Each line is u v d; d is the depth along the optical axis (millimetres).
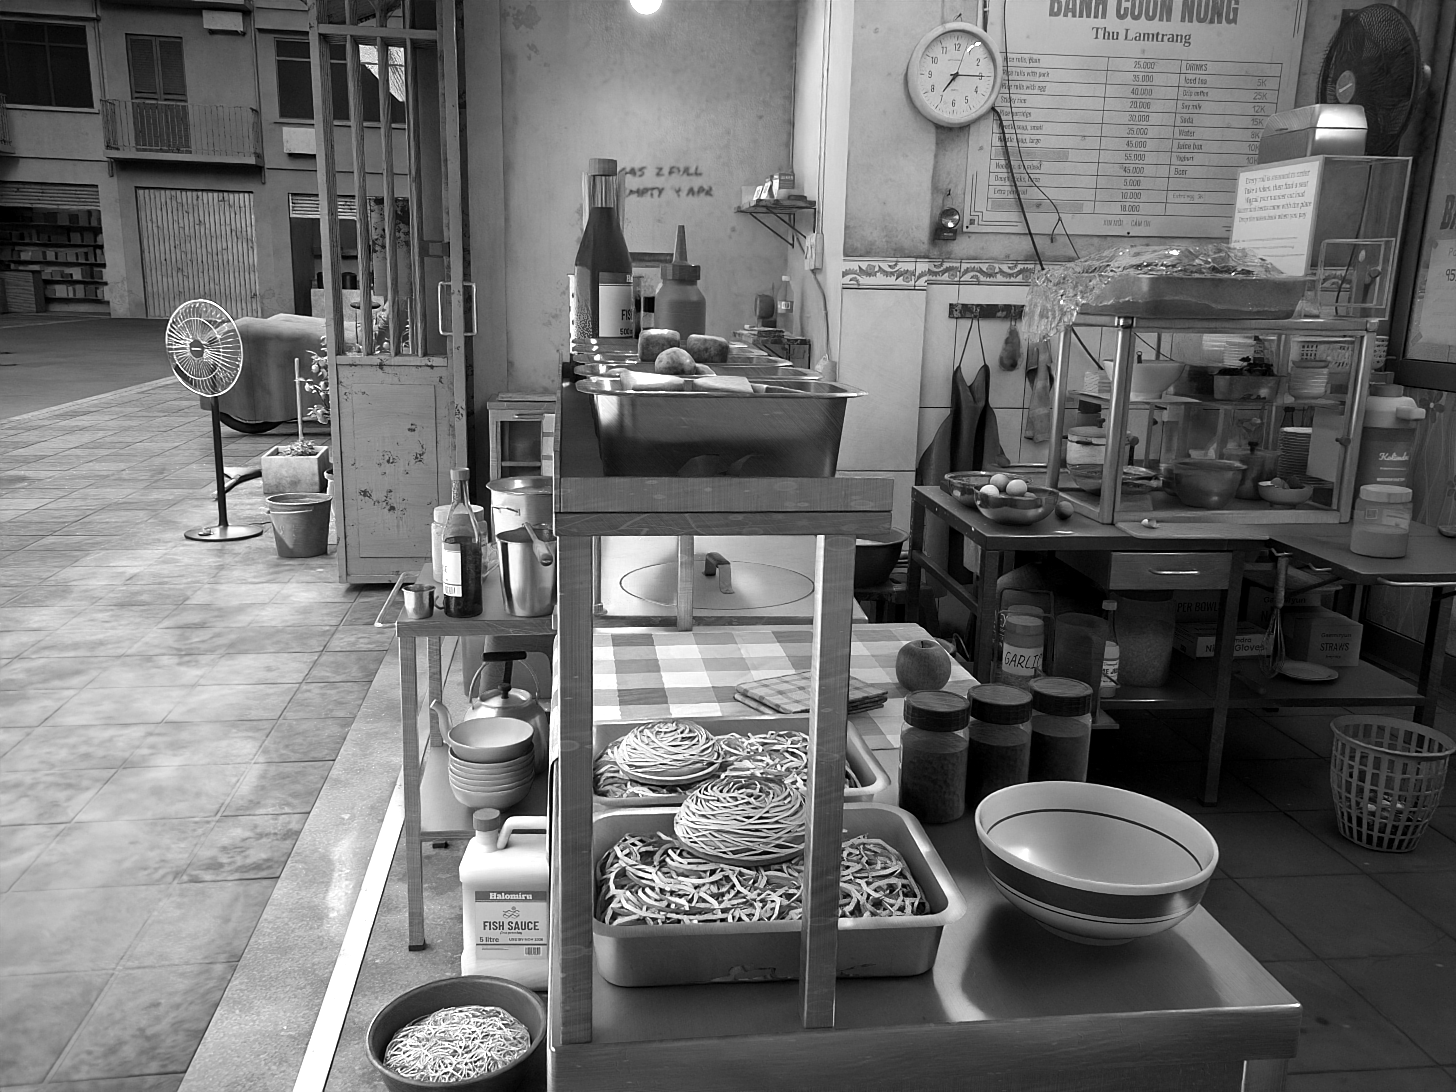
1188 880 819
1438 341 3774
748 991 801
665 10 4481
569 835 712
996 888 945
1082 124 3826
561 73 4480
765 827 882
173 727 3197
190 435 8610
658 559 2009
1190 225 3945
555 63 4469
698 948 794
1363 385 2810
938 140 3782
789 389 724
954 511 2924
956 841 1022
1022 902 853
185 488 6587
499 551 2075
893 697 1366
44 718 3246
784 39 4559
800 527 688
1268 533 2748
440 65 4197
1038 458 4057
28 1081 1825
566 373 1529
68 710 3308
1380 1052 1967
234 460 7575
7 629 4015
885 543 3058
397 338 4489
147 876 2428
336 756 3031
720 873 870
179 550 5163
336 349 4377
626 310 1360
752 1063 758
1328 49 3886
